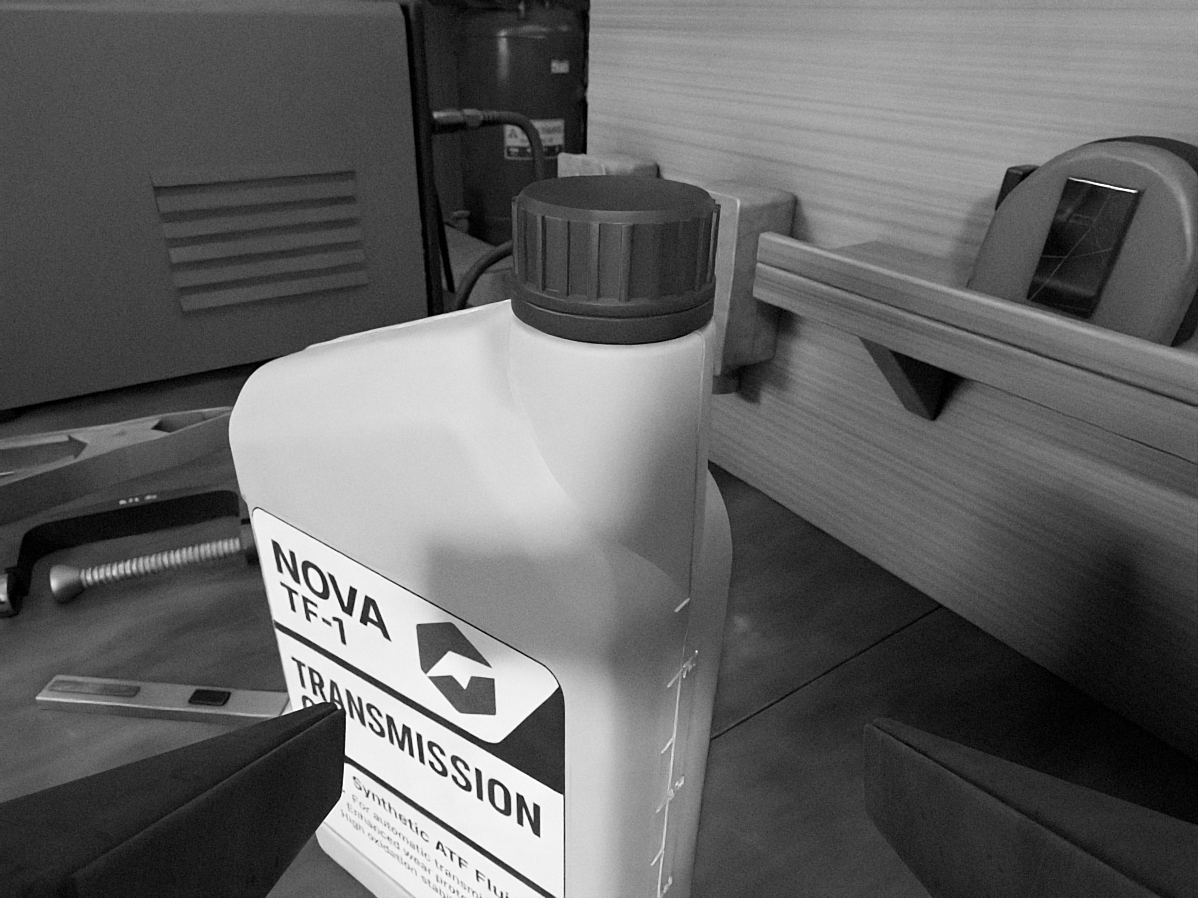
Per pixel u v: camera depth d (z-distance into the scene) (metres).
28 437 0.557
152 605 0.441
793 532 0.516
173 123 0.604
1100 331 0.263
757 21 0.456
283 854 0.097
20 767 0.346
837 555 0.495
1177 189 0.258
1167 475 0.338
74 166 0.581
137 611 0.436
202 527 0.508
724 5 0.473
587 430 0.153
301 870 0.307
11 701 0.378
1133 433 0.261
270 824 0.092
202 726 0.367
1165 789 0.347
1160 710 0.365
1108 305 0.283
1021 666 0.412
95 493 0.541
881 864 0.314
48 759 0.350
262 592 0.453
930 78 0.380
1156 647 0.359
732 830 0.326
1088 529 0.372
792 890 0.304
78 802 0.071
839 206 0.441
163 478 0.560
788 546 0.502
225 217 0.651
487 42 3.530
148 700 0.370
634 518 0.162
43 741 0.358
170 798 0.076
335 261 0.714
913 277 0.315
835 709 0.384
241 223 0.658
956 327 0.306
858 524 0.489
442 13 4.017
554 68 3.607
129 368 0.657
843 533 0.501
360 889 0.301
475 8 3.582
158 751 0.355
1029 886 0.075
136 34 0.570
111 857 0.062
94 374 0.645
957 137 0.376
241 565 0.474
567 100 3.722
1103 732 0.375
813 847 0.320
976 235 0.381
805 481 0.517
